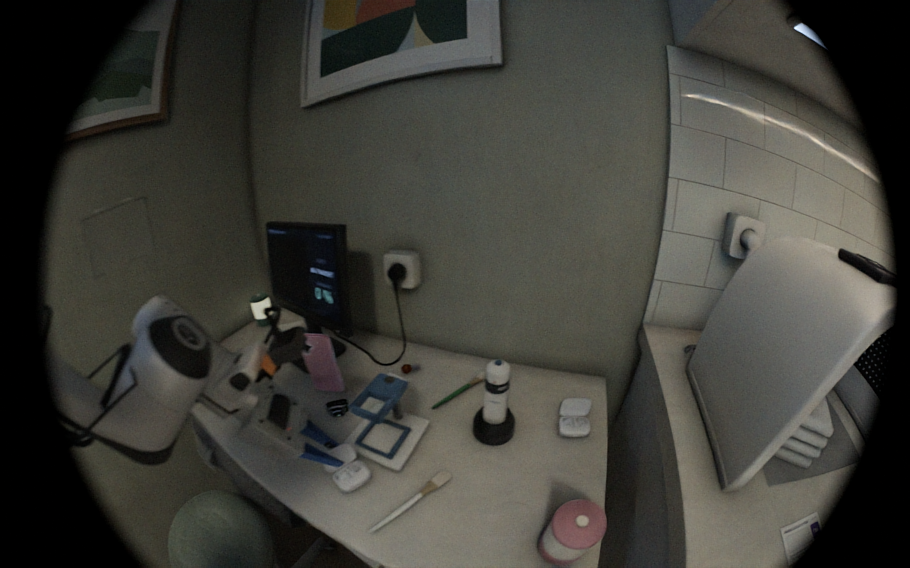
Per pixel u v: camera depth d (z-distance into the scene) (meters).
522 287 0.613
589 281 0.557
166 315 0.215
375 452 0.439
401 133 0.566
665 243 0.463
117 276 0.375
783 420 0.138
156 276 0.502
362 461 0.432
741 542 0.117
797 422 0.123
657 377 0.392
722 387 0.265
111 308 0.358
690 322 0.494
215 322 0.720
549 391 0.598
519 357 0.685
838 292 0.119
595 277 0.549
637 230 0.484
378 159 0.608
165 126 0.422
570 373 0.648
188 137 0.510
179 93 0.422
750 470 0.157
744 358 0.235
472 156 0.540
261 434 0.284
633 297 0.535
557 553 0.242
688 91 0.335
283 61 0.572
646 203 0.459
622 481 0.445
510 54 0.430
